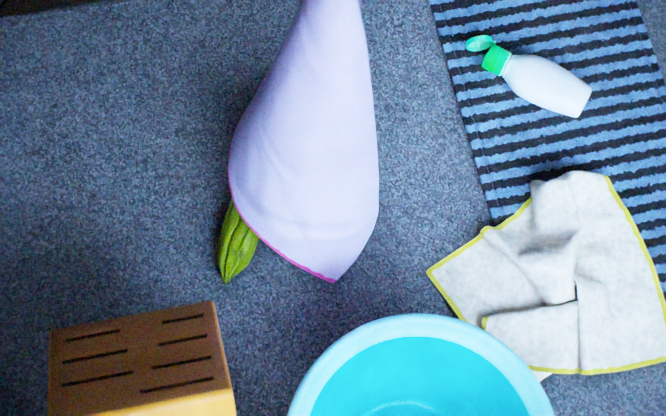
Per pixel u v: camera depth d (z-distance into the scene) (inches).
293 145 27.88
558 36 39.95
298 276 36.44
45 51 37.87
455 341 32.59
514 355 32.29
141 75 37.98
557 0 40.39
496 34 39.71
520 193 37.97
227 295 36.00
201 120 37.72
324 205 31.28
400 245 37.13
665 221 38.22
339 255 35.45
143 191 36.75
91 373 27.21
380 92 38.73
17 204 36.17
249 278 36.24
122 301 35.58
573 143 38.74
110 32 38.33
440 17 39.68
